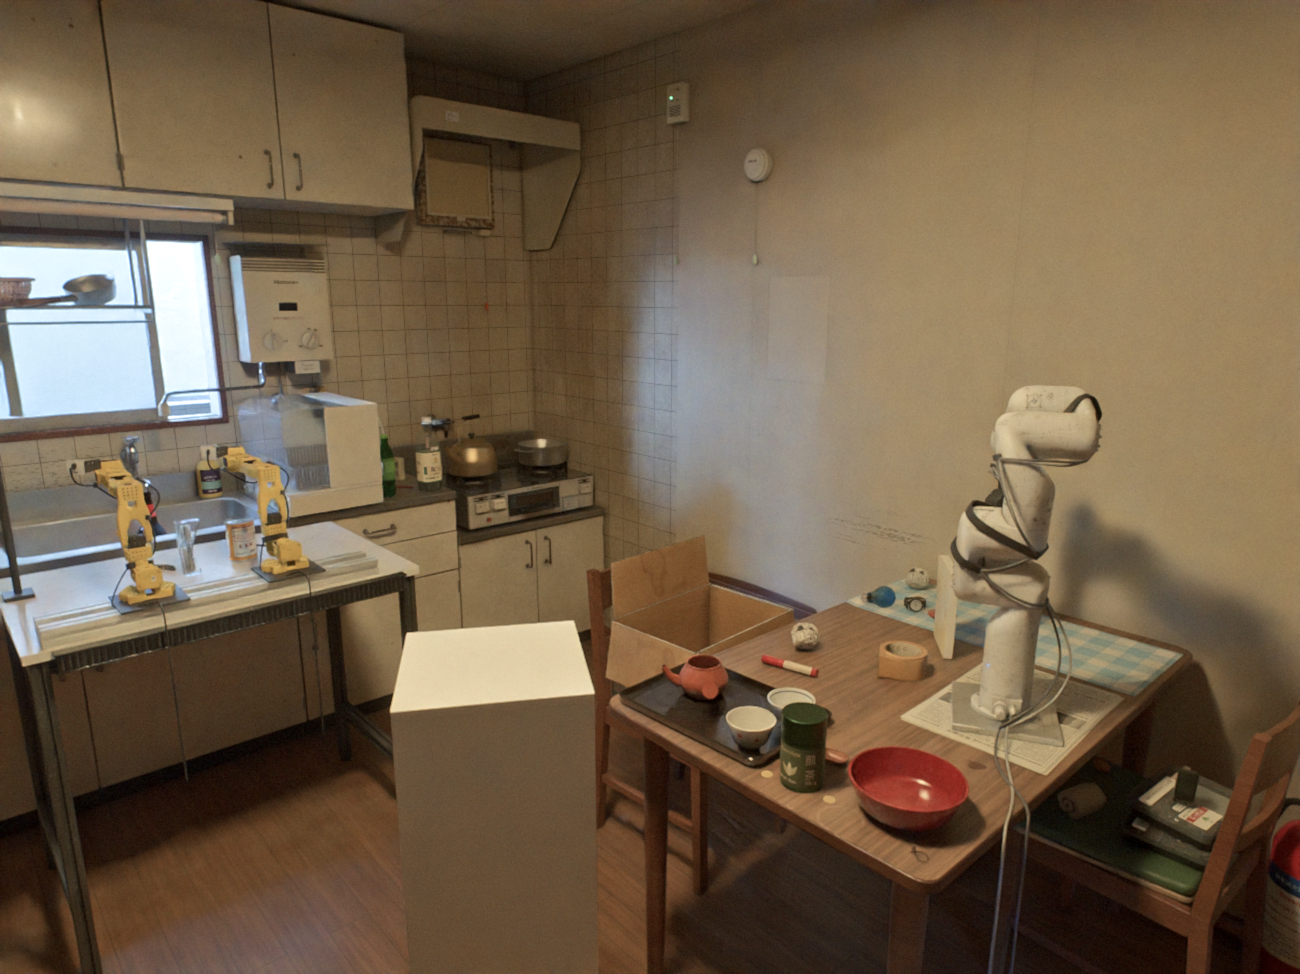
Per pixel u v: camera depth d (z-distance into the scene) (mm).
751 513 3052
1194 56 1853
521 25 2912
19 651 1704
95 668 2453
